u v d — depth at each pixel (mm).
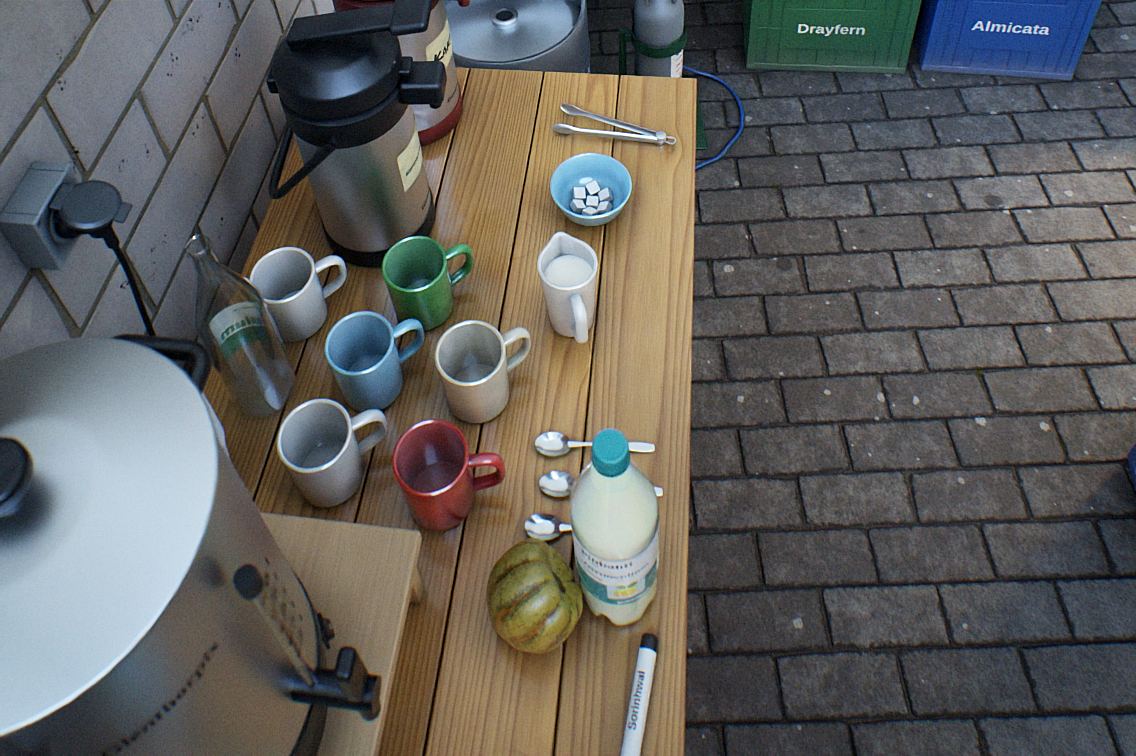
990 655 1625
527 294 1298
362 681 742
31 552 576
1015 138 2414
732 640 1666
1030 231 2216
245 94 1493
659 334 1243
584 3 2281
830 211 2294
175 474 616
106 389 658
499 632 968
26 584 564
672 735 936
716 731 1575
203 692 638
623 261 1326
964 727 1557
